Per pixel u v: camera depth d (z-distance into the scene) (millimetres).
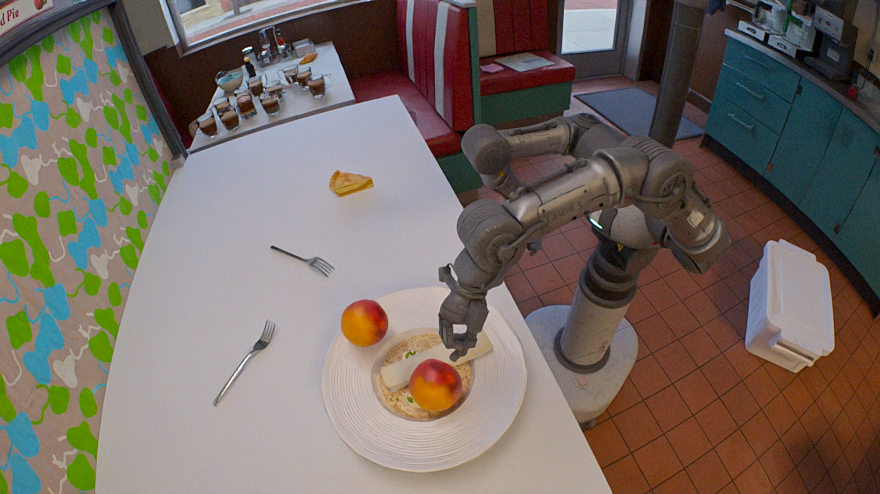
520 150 761
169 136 1119
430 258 756
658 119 588
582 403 1043
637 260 758
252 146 1183
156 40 1812
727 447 1062
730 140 2040
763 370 1228
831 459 864
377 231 825
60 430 417
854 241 1286
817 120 1350
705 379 1264
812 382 1123
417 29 1870
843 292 1374
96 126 721
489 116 2451
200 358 633
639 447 1141
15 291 399
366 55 2401
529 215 381
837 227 1394
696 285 1575
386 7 2209
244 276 770
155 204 992
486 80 2219
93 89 706
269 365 617
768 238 1712
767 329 1162
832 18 1020
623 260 765
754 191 1992
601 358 1112
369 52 2393
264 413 555
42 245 494
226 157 1158
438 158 1842
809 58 1319
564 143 763
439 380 479
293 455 506
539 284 1686
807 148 1479
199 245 859
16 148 426
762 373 1220
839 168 1294
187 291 755
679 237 504
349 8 2142
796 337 1056
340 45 2296
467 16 1385
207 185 1051
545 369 571
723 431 1107
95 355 588
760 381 1200
